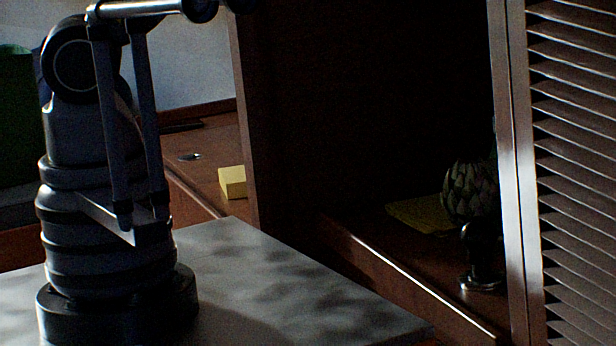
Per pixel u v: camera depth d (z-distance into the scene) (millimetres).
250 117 2410
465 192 2204
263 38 2388
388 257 2222
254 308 2039
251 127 2414
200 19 1483
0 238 3630
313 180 2481
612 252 1633
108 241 1945
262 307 2040
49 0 4608
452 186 2227
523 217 1811
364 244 2291
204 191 3137
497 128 1832
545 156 1746
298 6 2408
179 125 3635
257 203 2448
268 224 2458
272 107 2417
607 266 1652
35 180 3772
